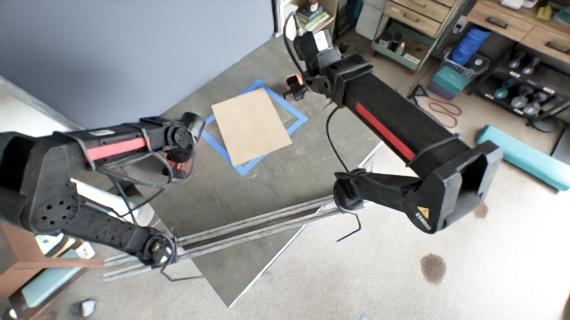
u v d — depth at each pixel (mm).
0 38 455
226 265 619
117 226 411
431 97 1914
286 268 1406
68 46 537
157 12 625
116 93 682
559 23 1365
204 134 800
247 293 1356
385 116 304
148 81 730
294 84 552
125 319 1319
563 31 1335
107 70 627
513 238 1438
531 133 1752
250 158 751
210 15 740
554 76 1589
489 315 1272
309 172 727
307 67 439
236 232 655
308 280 1375
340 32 2314
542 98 1729
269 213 655
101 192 1247
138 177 738
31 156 267
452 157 255
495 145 252
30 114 1006
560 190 1539
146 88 740
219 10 751
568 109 1730
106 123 718
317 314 1300
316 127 798
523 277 1345
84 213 345
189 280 1395
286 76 905
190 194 708
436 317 1276
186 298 1355
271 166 740
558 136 1734
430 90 1951
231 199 697
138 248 479
